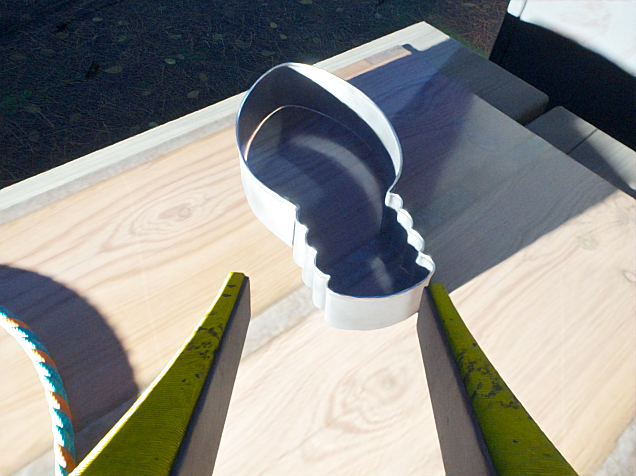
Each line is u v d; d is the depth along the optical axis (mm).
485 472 60
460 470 69
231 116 212
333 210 182
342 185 190
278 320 151
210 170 191
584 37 298
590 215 188
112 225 171
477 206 188
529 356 149
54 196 177
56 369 135
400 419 134
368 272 165
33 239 165
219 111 216
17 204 174
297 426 132
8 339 142
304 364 143
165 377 70
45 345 141
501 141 213
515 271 169
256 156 197
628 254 177
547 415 138
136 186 183
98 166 190
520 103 235
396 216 164
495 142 213
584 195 195
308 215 179
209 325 83
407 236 157
